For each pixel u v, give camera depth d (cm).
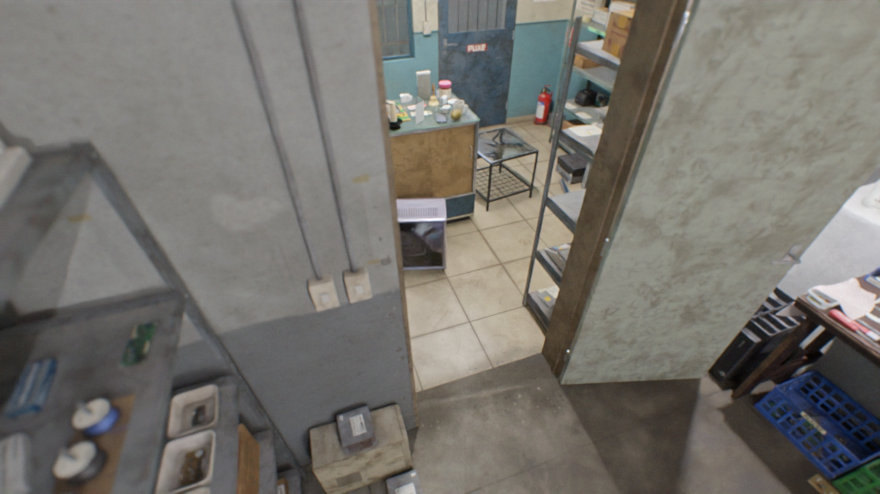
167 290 111.6
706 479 196.0
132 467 73.0
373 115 99.5
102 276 102.6
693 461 202.3
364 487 194.3
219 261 111.2
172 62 79.0
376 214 118.9
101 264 100.5
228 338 130.6
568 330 213.1
